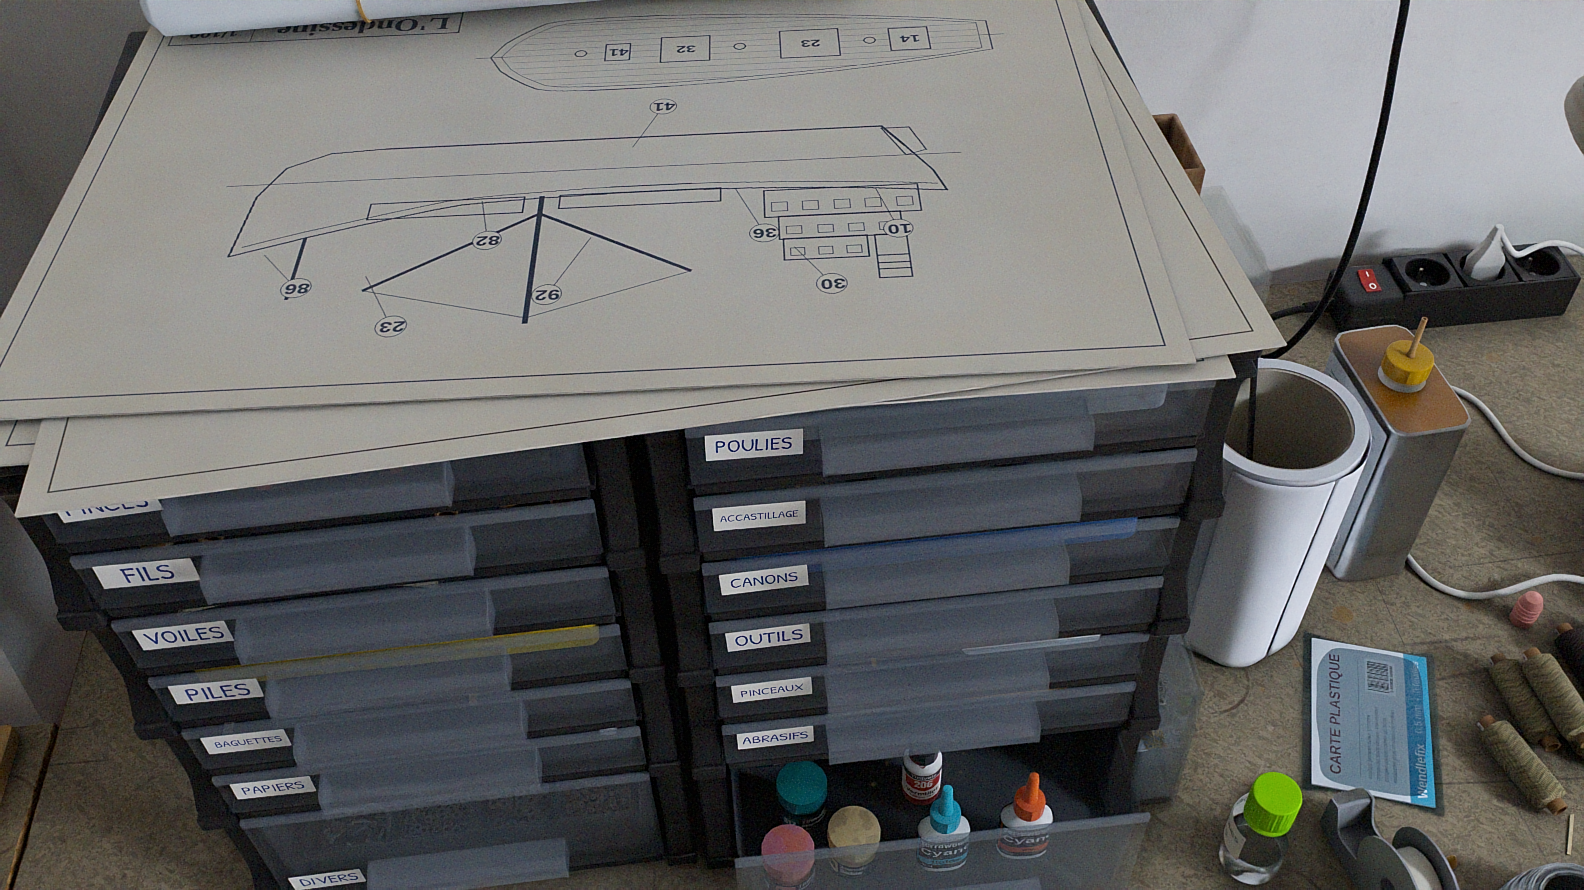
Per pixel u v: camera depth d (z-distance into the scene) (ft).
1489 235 4.197
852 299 2.208
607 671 2.625
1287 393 3.306
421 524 2.434
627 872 3.194
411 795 2.853
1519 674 3.387
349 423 2.069
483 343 2.166
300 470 2.008
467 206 2.401
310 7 2.720
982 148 2.468
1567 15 3.951
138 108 2.635
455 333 2.183
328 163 2.498
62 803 3.357
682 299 2.221
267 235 2.364
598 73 2.668
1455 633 3.563
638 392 2.094
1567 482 3.889
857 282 2.235
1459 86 4.088
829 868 3.185
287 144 2.542
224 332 2.202
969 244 2.291
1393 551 3.615
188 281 2.289
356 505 2.242
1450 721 3.392
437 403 2.092
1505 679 3.392
